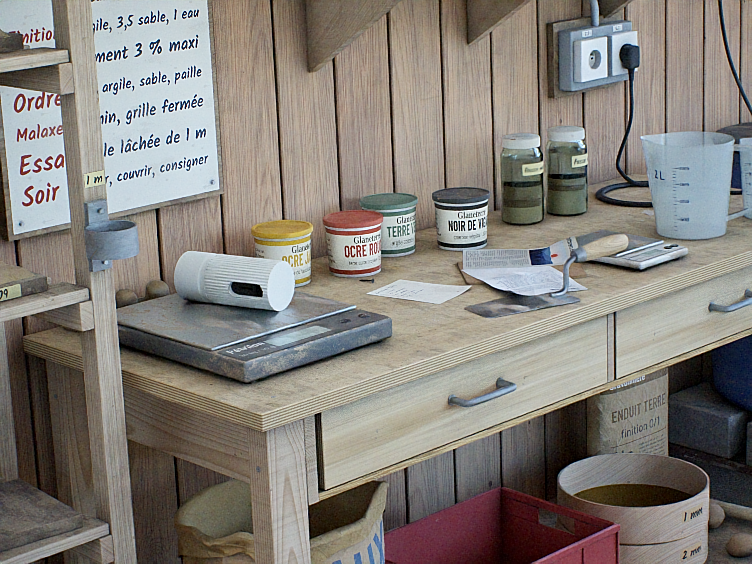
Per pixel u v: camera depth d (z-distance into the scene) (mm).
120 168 2997
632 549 3456
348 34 3180
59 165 2913
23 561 2569
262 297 2807
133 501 3159
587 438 3822
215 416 2742
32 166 2878
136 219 3066
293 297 2912
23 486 2763
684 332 3199
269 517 2577
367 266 3192
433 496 3702
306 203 3330
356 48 3354
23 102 2847
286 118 3263
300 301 2886
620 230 3454
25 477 2993
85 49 2497
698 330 3228
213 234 3189
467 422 2834
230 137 3180
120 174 2999
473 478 3781
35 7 2834
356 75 3365
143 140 3021
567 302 2969
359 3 3143
